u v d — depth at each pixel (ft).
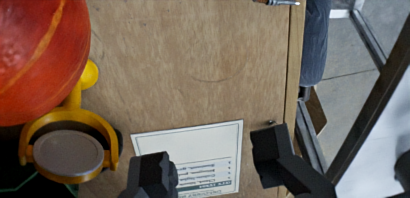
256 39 1.507
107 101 1.619
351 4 4.785
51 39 0.754
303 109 3.651
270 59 1.592
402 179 2.709
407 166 2.631
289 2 1.376
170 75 1.570
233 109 1.774
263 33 1.491
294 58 1.608
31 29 0.713
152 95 1.633
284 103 1.811
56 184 1.916
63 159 1.183
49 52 0.757
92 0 1.280
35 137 1.717
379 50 4.300
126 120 1.719
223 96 1.703
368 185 2.923
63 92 0.866
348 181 2.792
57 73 0.796
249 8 1.401
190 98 1.680
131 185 0.508
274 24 1.469
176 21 1.393
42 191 1.895
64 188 1.898
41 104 0.823
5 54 0.689
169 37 1.437
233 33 1.470
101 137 1.648
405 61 1.998
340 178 2.746
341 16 4.817
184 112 1.738
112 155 1.253
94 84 1.542
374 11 5.481
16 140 1.715
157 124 1.768
